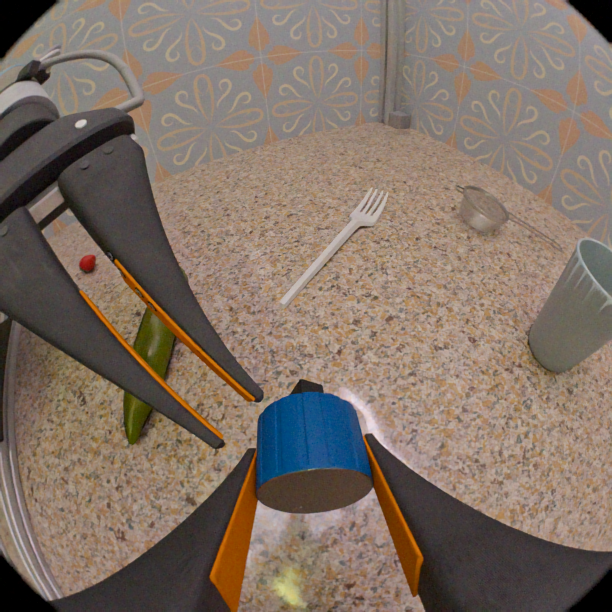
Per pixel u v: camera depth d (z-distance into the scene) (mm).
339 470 76
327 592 129
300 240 340
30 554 83
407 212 370
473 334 247
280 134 557
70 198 81
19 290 63
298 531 158
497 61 325
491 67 344
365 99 582
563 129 297
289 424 88
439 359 234
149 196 93
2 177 61
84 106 310
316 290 289
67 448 186
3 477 125
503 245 325
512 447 179
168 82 370
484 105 411
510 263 304
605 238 314
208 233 361
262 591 130
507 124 393
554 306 188
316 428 86
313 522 162
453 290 281
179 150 473
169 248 91
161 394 76
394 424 203
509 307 263
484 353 234
